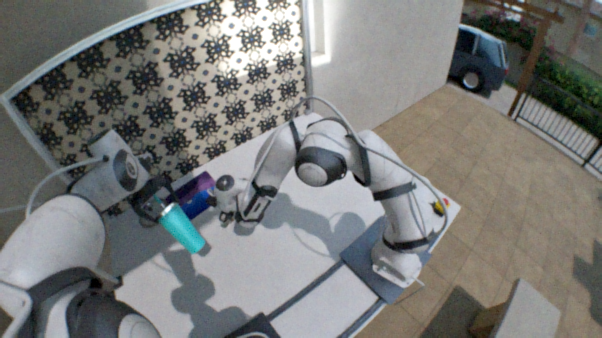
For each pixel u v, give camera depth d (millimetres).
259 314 686
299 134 535
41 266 96
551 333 529
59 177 684
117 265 835
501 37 4756
